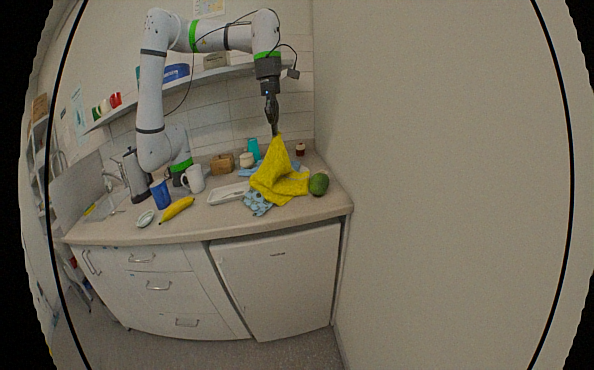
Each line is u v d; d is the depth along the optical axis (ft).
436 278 0.683
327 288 2.353
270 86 1.546
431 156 0.709
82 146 1.470
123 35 1.340
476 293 0.422
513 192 0.285
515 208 0.275
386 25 0.853
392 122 1.001
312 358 2.563
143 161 1.301
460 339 0.457
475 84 0.397
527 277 0.187
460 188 0.544
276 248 1.758
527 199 0.223
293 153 3.197
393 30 0.804
